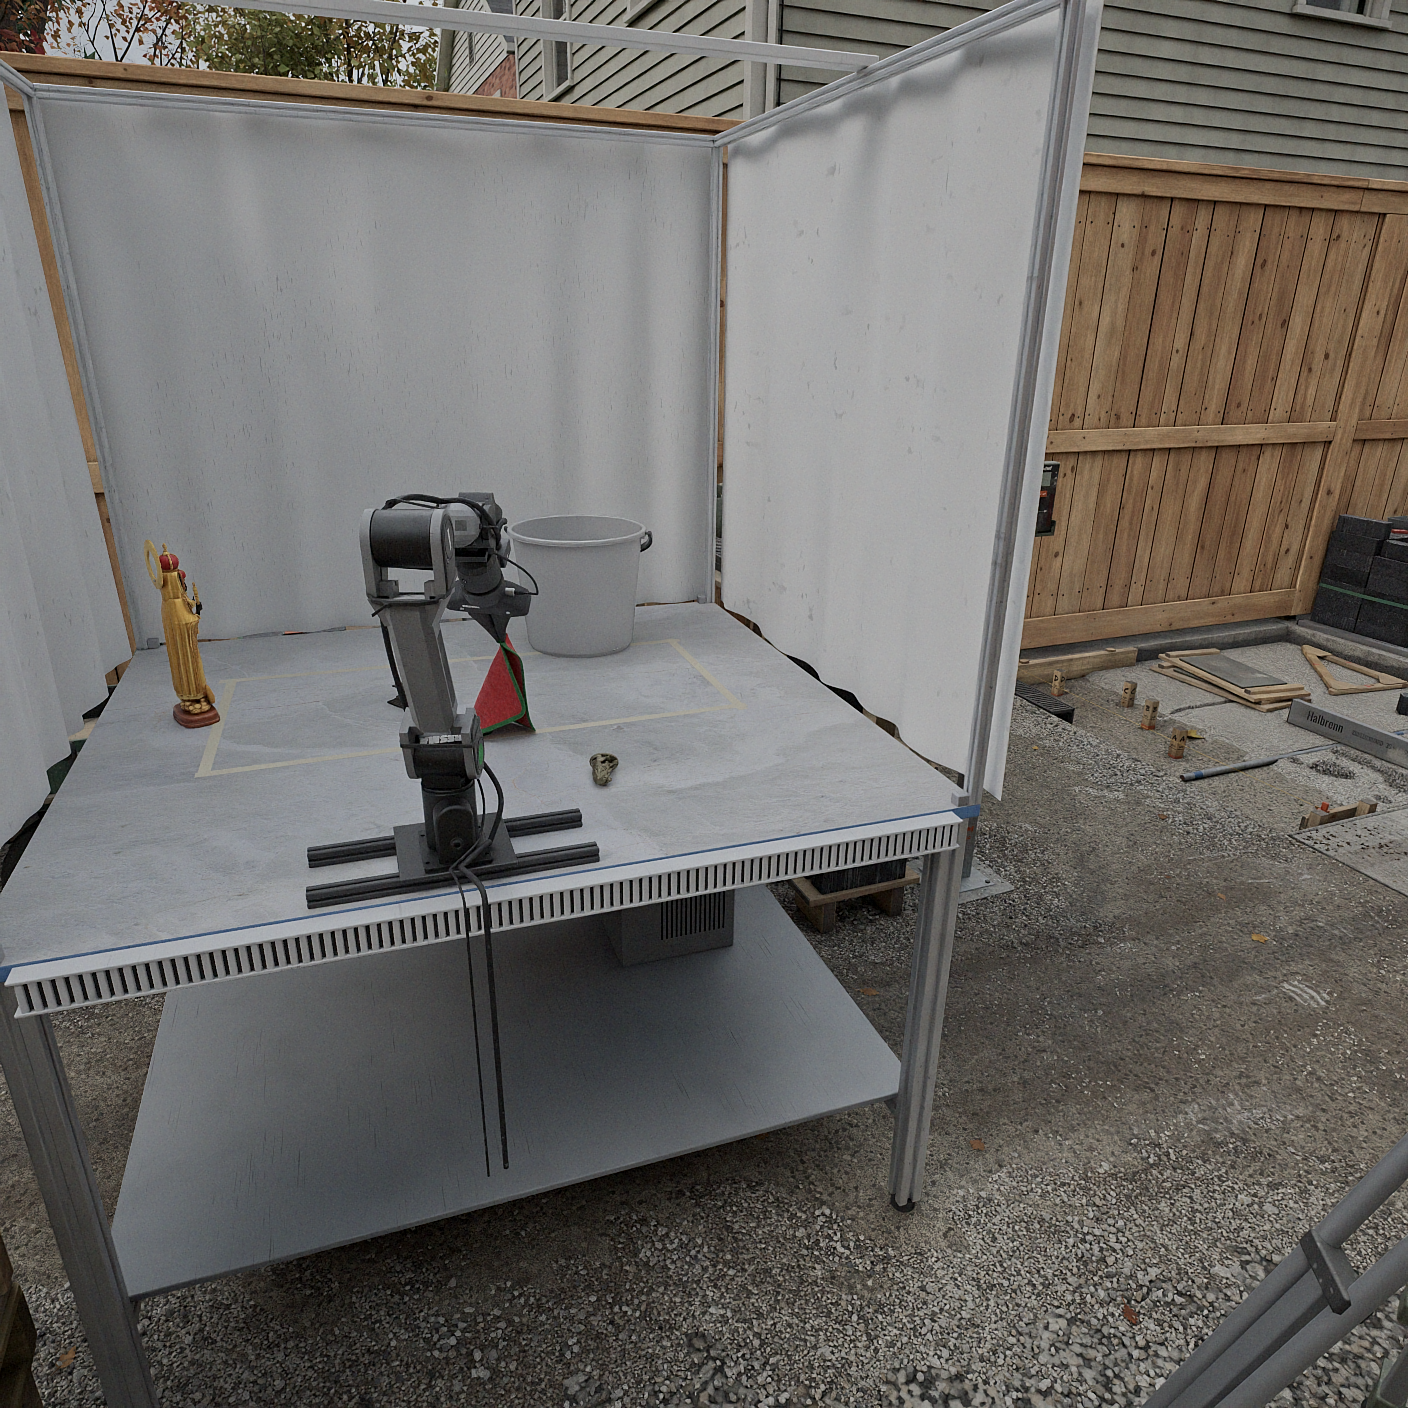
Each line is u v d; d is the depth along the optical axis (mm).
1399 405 4894
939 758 1540
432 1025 1790
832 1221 1686
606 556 1910
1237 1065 2057
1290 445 4711
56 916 1121
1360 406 4771
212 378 1909
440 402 2061
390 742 1588
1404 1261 795
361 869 1226
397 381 2010
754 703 1772
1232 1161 1820
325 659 1962
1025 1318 1525
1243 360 4421
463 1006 1840
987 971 2343
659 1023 1804
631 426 2211
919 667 1547
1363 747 3785
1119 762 3473
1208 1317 1538
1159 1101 1959
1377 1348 1496
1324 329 4537
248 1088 1638
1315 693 4392
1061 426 4176
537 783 1457
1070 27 1064
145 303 1838
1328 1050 2104
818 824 1352
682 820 1357
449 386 2057
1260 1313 911
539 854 1231
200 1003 1837
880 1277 1592
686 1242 1644
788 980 1926
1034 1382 1441
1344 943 2469
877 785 1468
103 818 1338
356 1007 1833
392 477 2070
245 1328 1496
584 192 2016
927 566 1494
